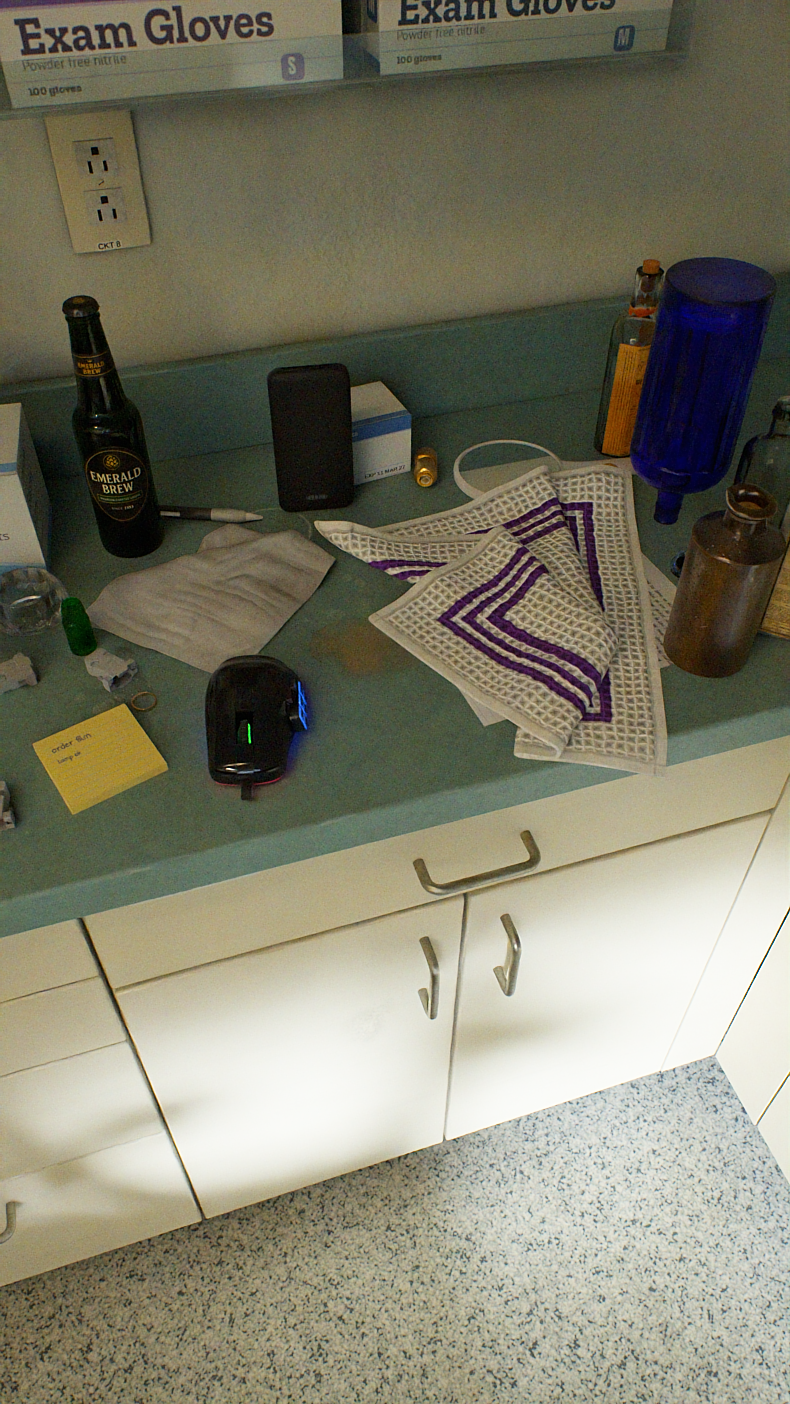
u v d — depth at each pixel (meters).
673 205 1.050
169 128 0.859
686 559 0.782
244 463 1.050
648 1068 1.350
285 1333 1.246
